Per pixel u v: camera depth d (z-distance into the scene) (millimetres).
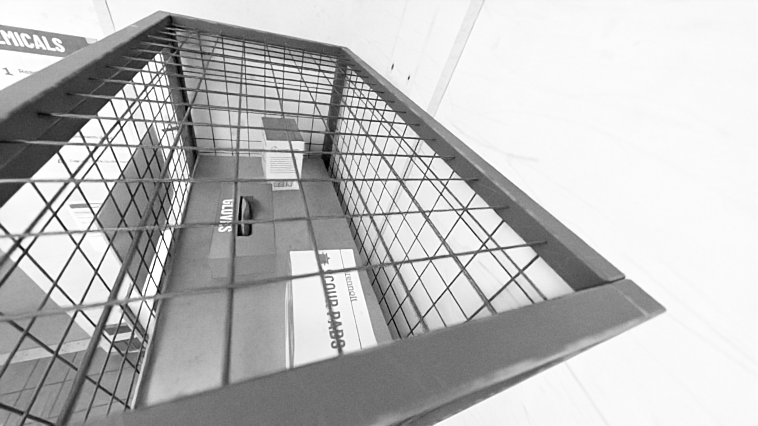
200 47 655
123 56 357
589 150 239
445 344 127
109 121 738
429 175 458
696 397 184
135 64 419
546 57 271
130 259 141
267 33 668
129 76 397
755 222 160
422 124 396
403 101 446
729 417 172
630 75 211
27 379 1344
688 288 186
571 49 250
